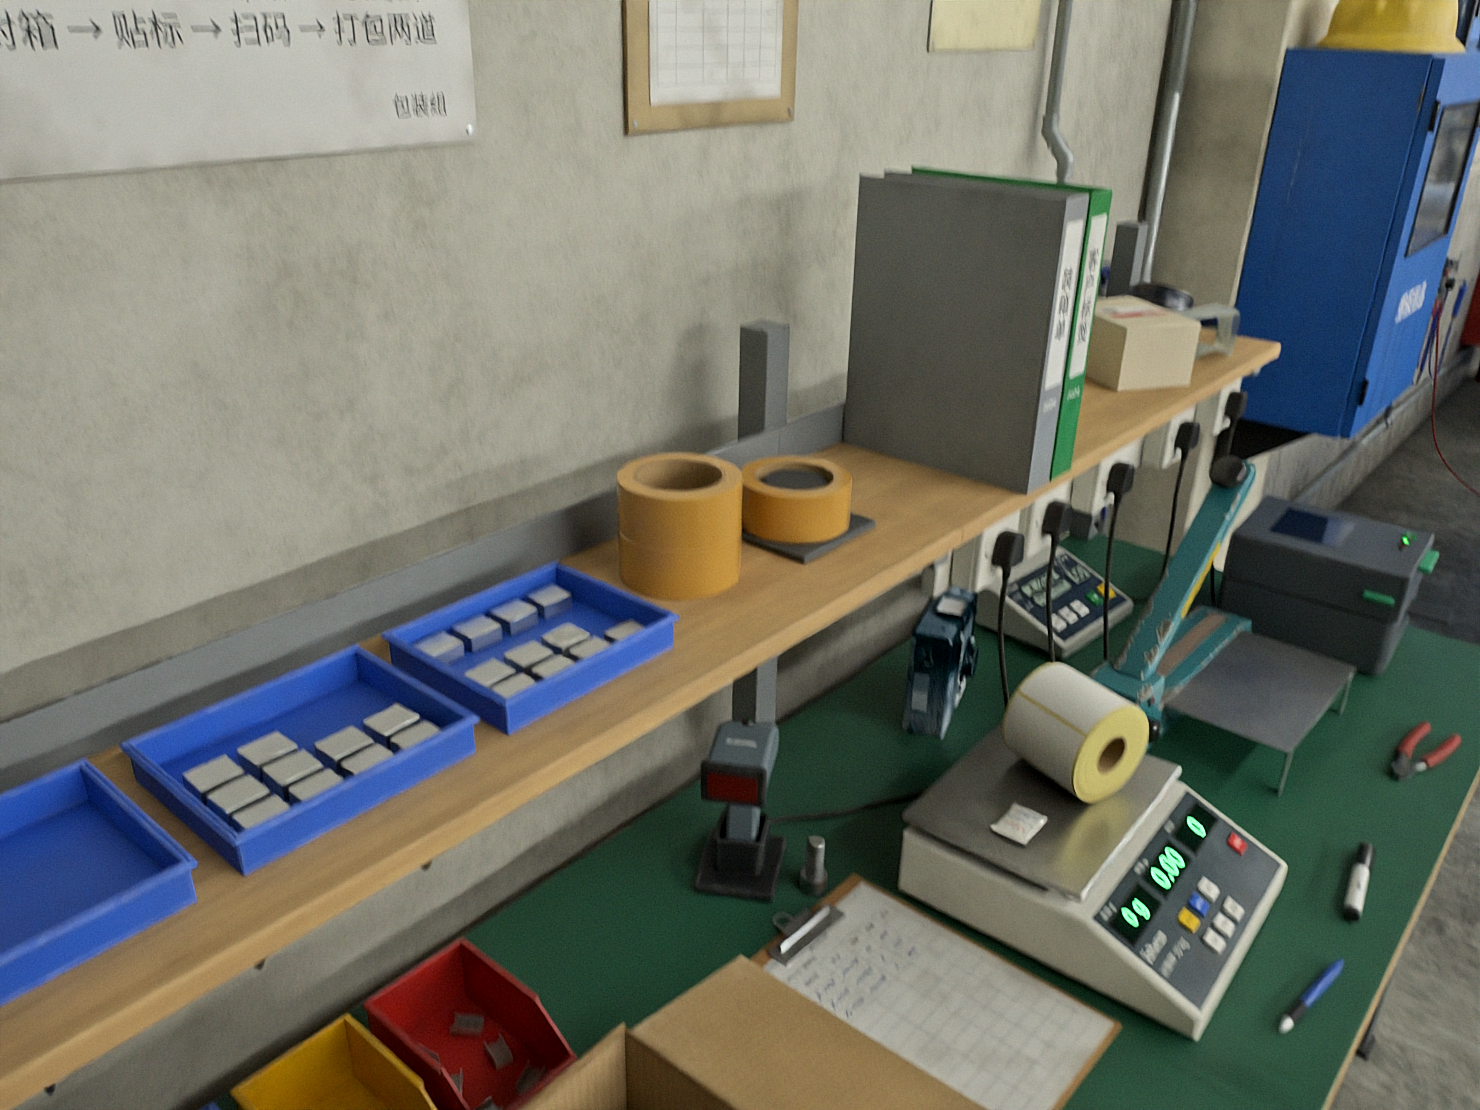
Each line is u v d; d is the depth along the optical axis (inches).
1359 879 50.58
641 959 46.56
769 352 48.94
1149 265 86.91
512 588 38.42
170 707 32.46
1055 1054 42.42
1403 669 68.45
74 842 27.75
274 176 35.49
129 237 32.80
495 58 40.23
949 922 48.76
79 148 31.01
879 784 57.41
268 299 36.52
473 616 37.46
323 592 41.31
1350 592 66.40
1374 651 66.66
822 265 58.21
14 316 31.15
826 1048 35.21
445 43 38.42
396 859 27.83
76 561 34.34
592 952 46.86
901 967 46.19
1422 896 50.90
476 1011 43.84
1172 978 43.44
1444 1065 80.94
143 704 31.82
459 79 39.22
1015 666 68.02
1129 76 78.39
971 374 49.07
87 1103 40.01
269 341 36.96
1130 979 43.71
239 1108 37.40
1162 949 44.37
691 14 46.12
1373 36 75.63
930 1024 43.60
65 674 35.07
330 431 39.61
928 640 59.10
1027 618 69.37
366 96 36.84
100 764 30.80
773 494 42.94
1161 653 58.75
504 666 34.40
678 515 38.60
